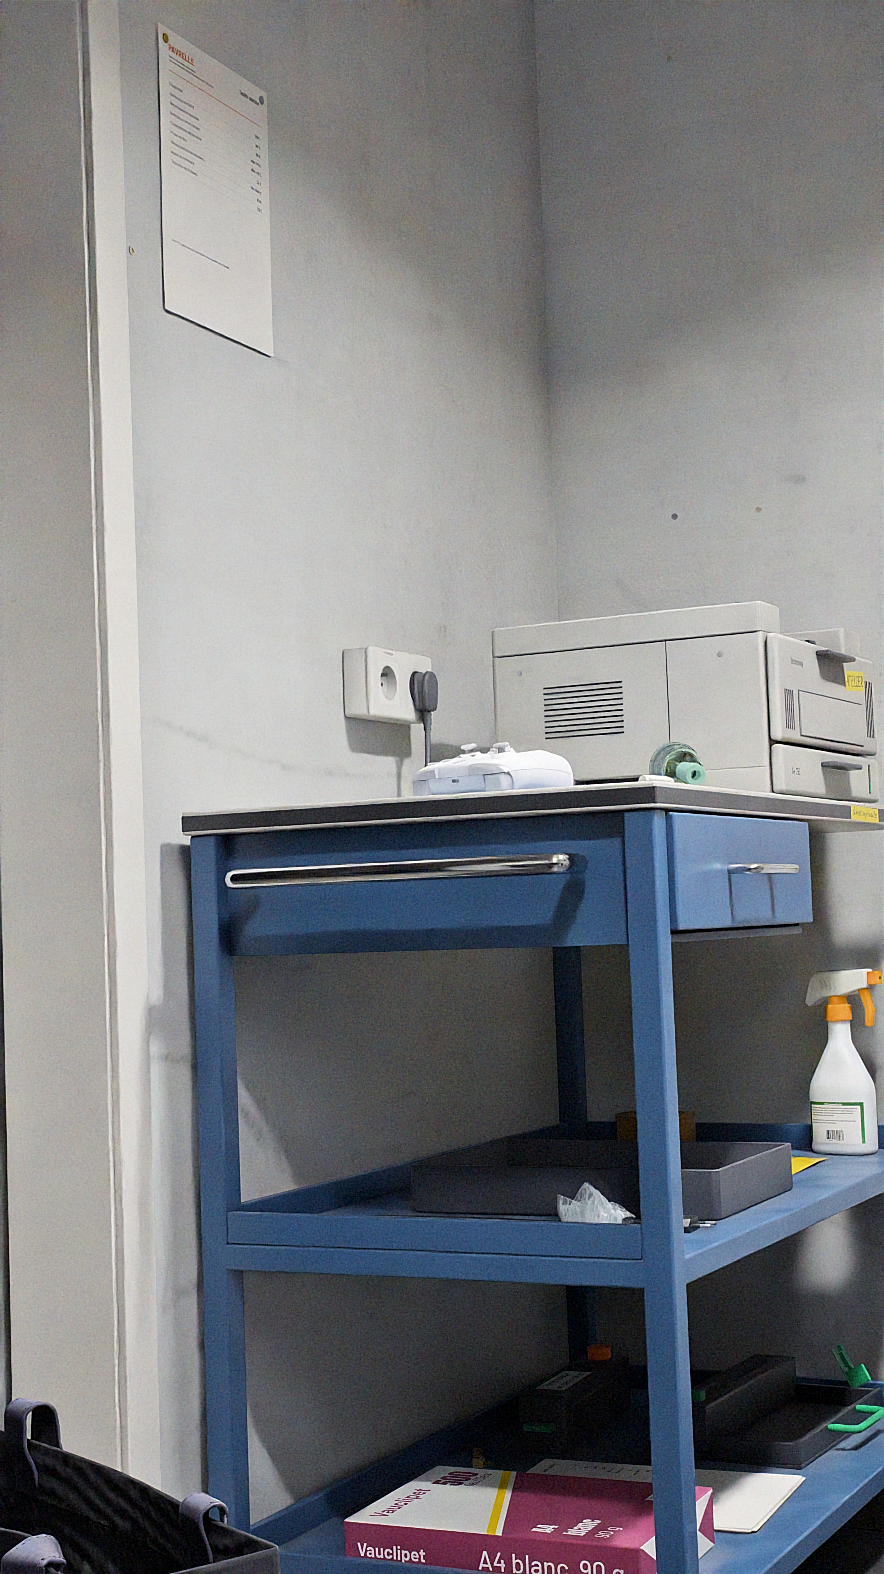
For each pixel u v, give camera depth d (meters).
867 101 2.890
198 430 2.259
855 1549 2.539
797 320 2.922
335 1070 2.430
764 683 2.421
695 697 2.455
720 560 2.958
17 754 2.112
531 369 3.032
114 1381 2.033
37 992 2.091
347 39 2.605
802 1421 2.616
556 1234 1.951
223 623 2.279
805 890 2.277
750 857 2.127
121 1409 2.034
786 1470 2.413
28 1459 1.329
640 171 3.033
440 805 2.012
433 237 2.781
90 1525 1.290
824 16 2.922
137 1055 2.076
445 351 2.792
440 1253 2.002
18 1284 2.087
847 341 2.890
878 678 2.853
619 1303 2.983
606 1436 2.596
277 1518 2.189
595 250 3.059
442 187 2.813
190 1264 2.154
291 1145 2.337
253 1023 2.284
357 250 2.595
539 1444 2.519
